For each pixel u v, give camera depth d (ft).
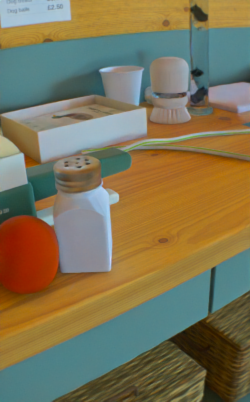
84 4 2.677
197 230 1.428
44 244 1.078
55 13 2.580
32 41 2.571
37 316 1.071
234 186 1.732
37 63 2.573
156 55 3.078
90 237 1.182
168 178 1.836
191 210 1.560
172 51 3.150
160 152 2.139
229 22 3.482
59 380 1.293
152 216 1.533
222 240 1.377
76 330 1.129
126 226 1.477
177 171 1.903
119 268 1.252
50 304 1.114
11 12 2.413
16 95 2.570
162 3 3.025
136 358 2.758
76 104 2.663
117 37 2.835
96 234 1.177
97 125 2.181
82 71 2.778
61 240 1.186
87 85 2.838
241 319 3.031
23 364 1.183
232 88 3.345
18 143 2.261
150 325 1.460
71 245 1.193
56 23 2.617
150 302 1.415
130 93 2.710
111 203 1.519
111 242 1.329
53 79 2.677
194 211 1.552
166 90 2.507
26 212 1.287
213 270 1.571
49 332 1.075
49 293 1.157
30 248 1.058
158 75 2.484
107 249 1.200
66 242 1.189
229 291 1.675
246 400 3.119
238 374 2.939
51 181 1.324
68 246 1.195
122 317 1.359
